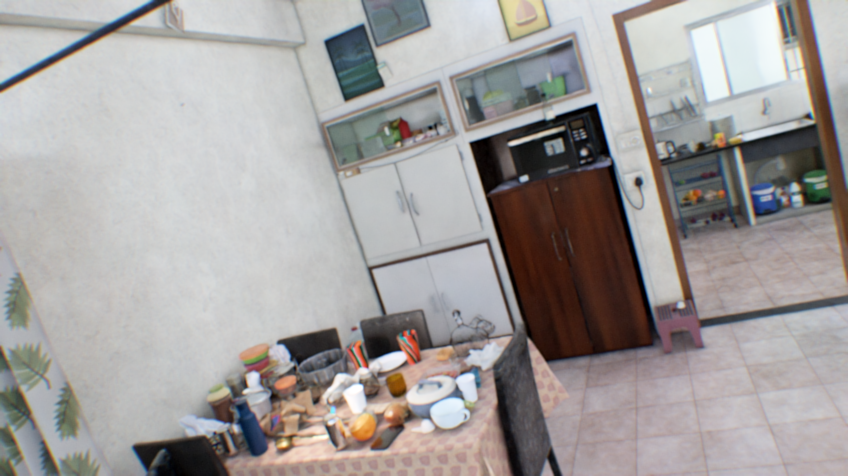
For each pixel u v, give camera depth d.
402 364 2.771
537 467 2.205
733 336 3.578
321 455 2.109
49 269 2.231
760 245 5.015
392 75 4.110
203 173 3.138
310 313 3.737
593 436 3.011
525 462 2.102
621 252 3.709
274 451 2.261
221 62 3.490
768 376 3.025
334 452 2.100
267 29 3.831
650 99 6.189
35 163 2.275
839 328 3.255
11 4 2.205
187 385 2.714
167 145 2.945
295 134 4.056
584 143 3.591
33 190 2.243
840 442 2.371
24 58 2.326
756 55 5.800
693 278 4.761
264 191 3.592
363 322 3.091
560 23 3.658
